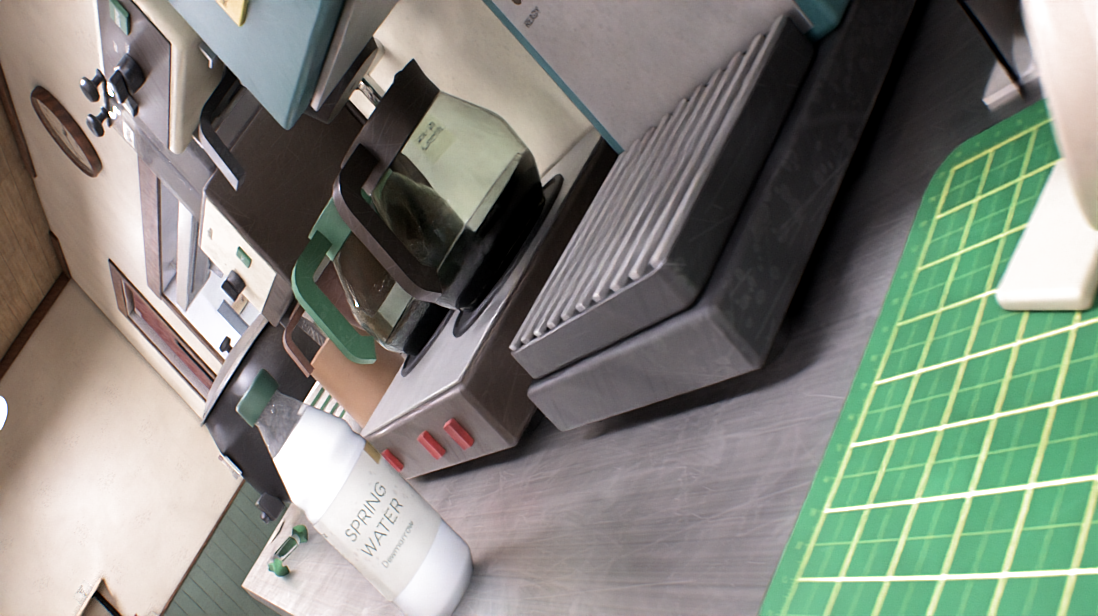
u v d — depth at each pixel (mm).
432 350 1005
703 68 605
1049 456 260
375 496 679
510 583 626
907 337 370
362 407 1643
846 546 327
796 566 348
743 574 384
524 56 918
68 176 4012
